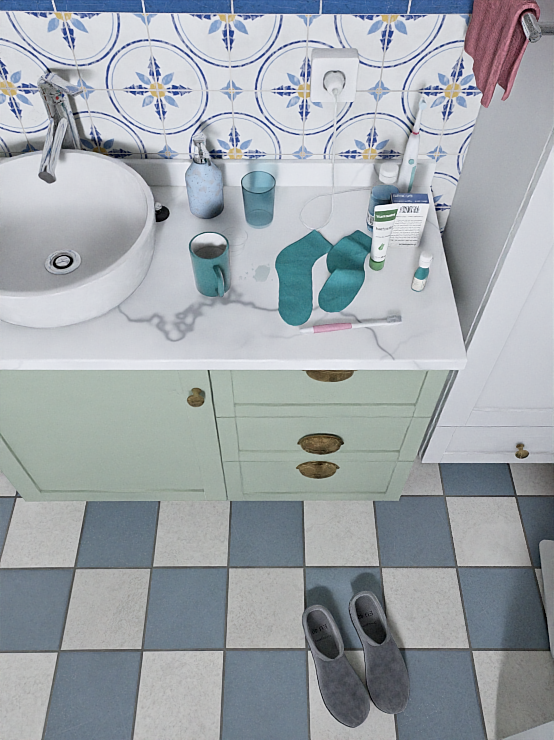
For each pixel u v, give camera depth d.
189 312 1.169
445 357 1.114
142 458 1.488
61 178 1.258
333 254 1.255
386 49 1.150
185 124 1.270
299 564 1.677
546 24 0.821
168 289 1.202
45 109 1.179
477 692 1.507
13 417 1.333
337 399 1.282
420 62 1.170
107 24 1.113
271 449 1.455
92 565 1.673
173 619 1.596
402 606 1.617
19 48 1.148
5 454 1.450
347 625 1.590
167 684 1.512
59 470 1.536
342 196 1.358
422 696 1.501
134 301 1.184
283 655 1.549
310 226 1.304
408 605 1.619
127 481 1.588
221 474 1.541
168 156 1.331
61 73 1.185
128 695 1.498
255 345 1.126
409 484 1.811
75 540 1.711
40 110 1.246
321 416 1.321
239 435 1.401
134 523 1.739
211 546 1.703
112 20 1.108
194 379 1.207
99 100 1.228
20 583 1.646
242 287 1.206
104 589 1.637
